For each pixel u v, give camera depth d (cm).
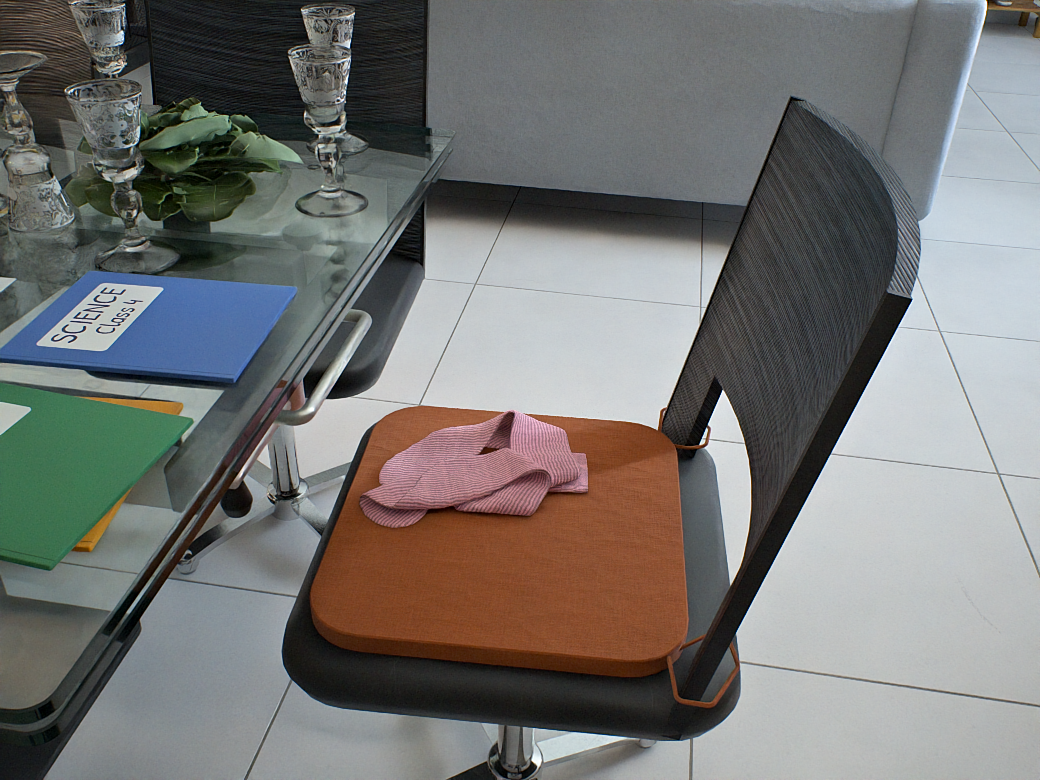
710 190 274.1
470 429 115.6
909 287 64.1
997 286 267.9
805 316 91.8
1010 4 530.8
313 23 115.9
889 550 174.8
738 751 137.9
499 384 218.2
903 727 142.1
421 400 212.1
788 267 98.1
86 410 71.9
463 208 304.7
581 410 210.3
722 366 110.3
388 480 108.7
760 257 104.3
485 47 263.5
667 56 256.8
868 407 214.4
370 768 133.9
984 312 254.5
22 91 169.5
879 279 72.1
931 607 163.0
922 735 141.0
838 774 135.1
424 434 117.2
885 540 177.0
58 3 160.7
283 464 168.4
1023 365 231.8
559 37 259.0
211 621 155.9
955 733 141.5
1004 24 561.1
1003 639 157.3
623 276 266.8
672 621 92.4
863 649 154.7
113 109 85.4
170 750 135.4
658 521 104.7
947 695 147.4
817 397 79.5
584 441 116.8
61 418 70.9
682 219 302.1
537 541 101.5
